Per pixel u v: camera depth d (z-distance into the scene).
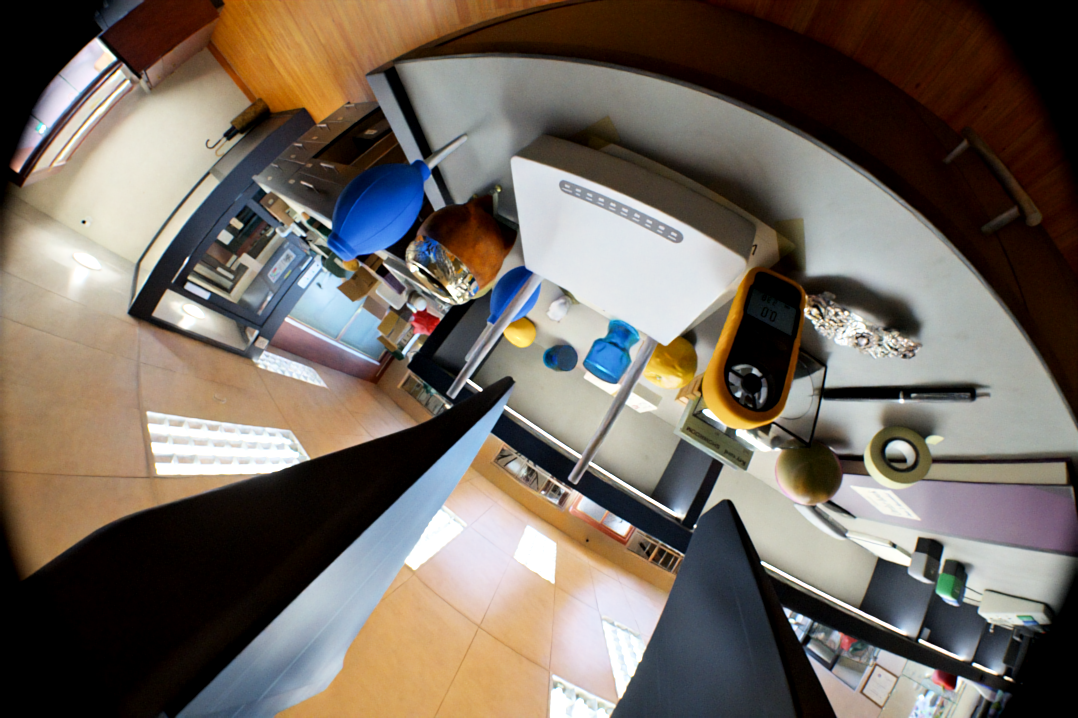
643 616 2.487
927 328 0.078
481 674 0.969
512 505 4.052
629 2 0.214
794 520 0.455
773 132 0.076
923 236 0.057
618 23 0.146
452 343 0.462
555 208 0.164
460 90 0.139
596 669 1.358
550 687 1.060
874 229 0.073
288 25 0.659
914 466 0.114
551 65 0.102
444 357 0.462
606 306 0.239
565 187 0.143
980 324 0.051
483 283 0.234
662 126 0.105
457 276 0.206
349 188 0.130
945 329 0.069
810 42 0.200
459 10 0.531
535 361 0.626
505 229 0.244
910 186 0.057
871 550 0.359
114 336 0.698
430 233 0.193
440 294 0.255
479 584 1.753
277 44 0.800
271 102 1.490
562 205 0.158
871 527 0.299
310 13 0.589
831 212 0.084
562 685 1.142
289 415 1.974
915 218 0.055
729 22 0.183
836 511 0.337
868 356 0.121
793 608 0.253
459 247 0.197
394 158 0.871
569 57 0.094
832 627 0.226
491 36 0.143
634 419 0.568
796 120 0.070
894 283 0.081
